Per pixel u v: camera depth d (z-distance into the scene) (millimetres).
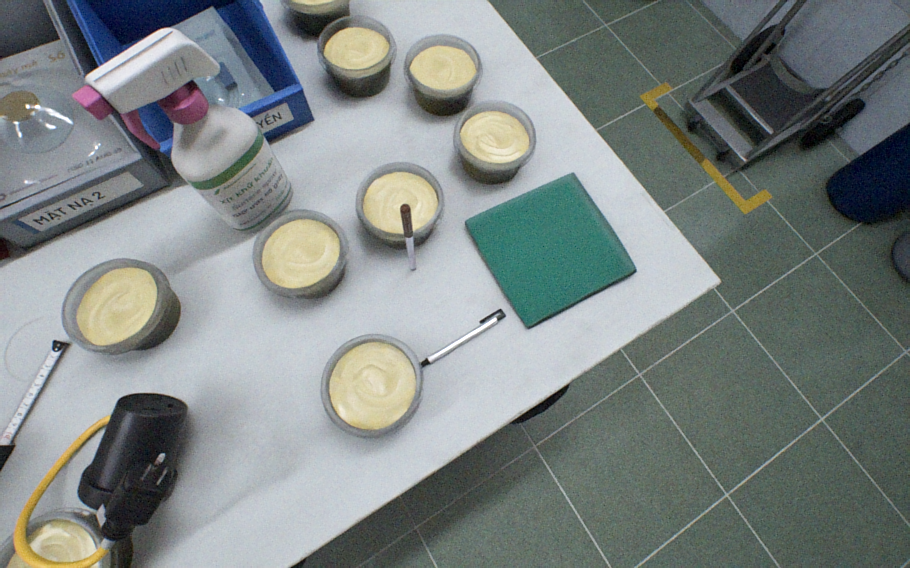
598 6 1911
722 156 1637
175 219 532
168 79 340
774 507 1288
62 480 436
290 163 563
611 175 577
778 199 1631
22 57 536
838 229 1600
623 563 1226
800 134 1732
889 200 1468
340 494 442
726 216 1598
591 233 533
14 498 430
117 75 316
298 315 500
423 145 580
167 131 567
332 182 557
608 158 586
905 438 1368
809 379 1416
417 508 1249
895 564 1253
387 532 1227
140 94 330
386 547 1216
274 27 635
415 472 452
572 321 511
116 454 376
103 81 313
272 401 469
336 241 489
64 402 460
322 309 503
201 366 477
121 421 380
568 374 491
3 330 481
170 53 330
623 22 1886
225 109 412
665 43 1857
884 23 1462
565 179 554
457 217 548
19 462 440
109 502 335
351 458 454
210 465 446
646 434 1340
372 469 451
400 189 513
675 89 1779
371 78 569
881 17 1461
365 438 460
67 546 385
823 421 1376
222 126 401
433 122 593
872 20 1485
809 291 1516
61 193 467
